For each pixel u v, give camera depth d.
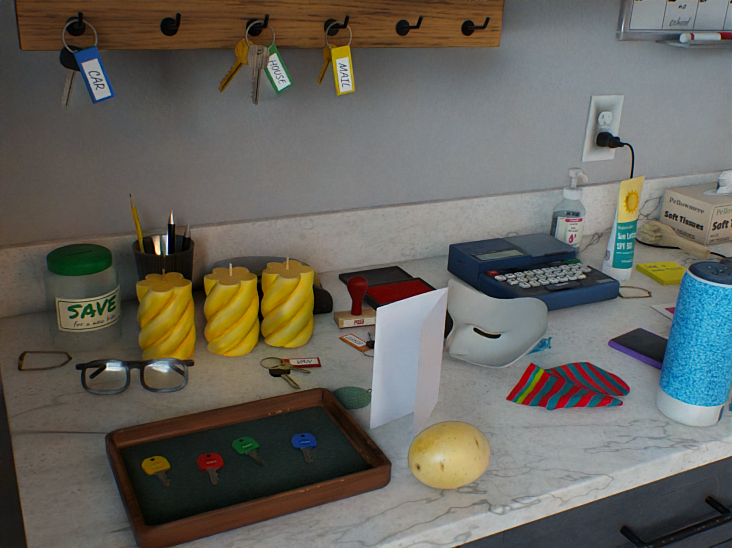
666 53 1.499
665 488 0.937
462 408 0.936
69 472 0.790
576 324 1.168
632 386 1.004
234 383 0.965
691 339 0.888
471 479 0.774
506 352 1.041
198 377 0.974
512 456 0.851
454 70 1.305
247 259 1.187
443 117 1.328
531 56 1.364
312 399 0.910
